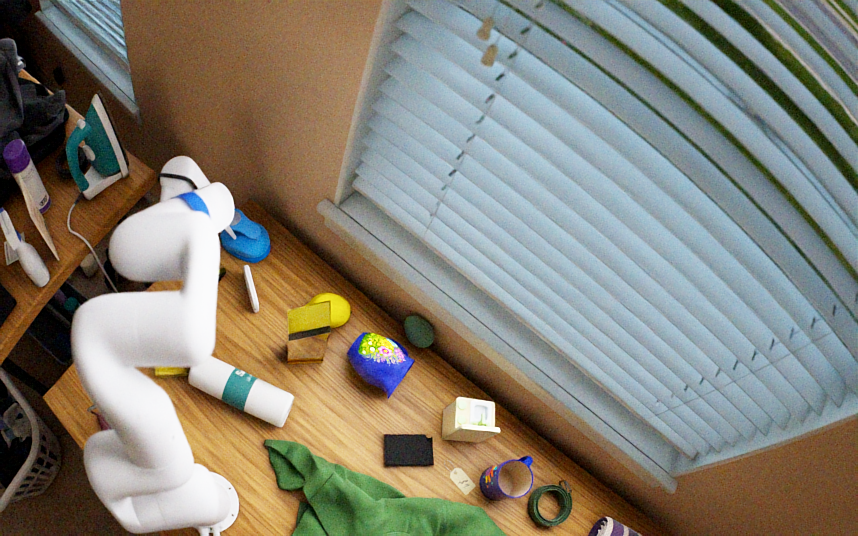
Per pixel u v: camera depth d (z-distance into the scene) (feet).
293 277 3.779
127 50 3.854
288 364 3.481
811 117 1.337
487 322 3.377
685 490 3.267
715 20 1.379
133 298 1.635
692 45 1.502
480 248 2.976
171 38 3.269
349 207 3.474
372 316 3.822
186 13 2.942
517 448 3.667
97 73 4.532
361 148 3.071
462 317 3.342
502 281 3.087
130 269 1.780
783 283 1.943
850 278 1.701
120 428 1.585
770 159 1.591
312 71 2.663
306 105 2.906
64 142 3.732
